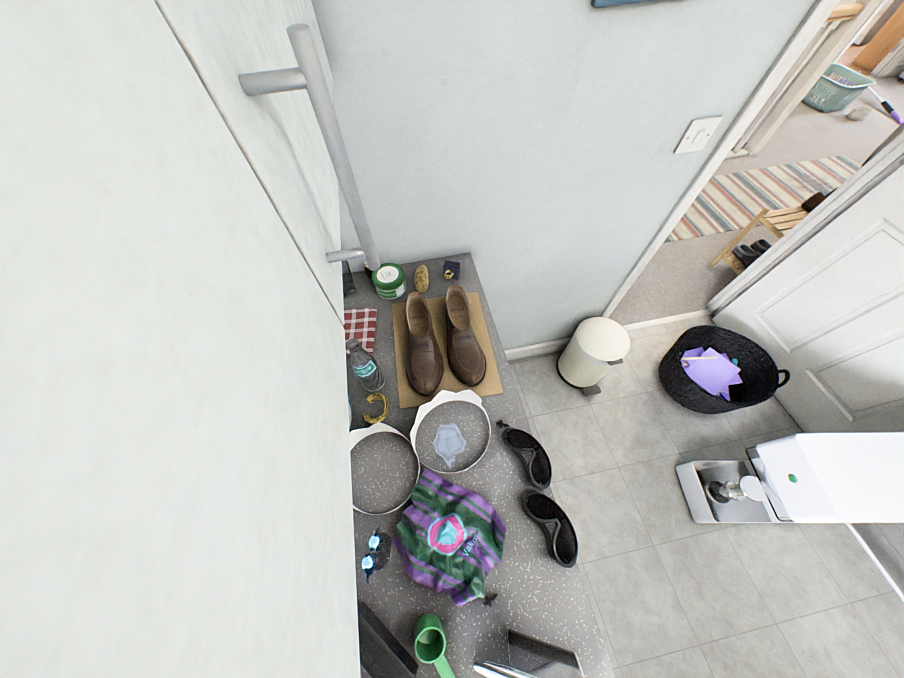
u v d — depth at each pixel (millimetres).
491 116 718
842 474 927
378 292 969
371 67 602
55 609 53
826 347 1434
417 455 727
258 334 136
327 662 142
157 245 90
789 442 1001
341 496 200
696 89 758
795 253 1470
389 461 732
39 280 60
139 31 99
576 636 568
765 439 1592
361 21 547
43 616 51
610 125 791
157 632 69
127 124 87
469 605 595
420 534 622
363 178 781
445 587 598
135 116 91
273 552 117
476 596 573
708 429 1626
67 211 67
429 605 597
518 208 953
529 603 594
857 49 3858
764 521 1294
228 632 89
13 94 61
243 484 107
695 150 892
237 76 165
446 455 734
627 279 1379
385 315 944
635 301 2053
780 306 1578
